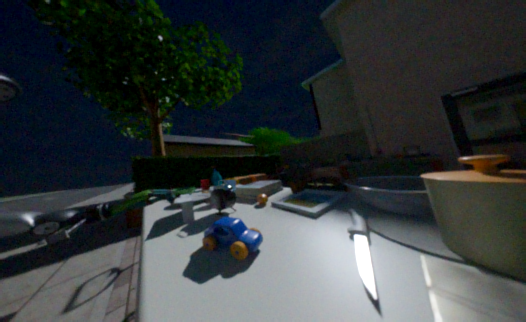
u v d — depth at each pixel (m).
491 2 1.766
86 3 1.666
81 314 0.689
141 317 0.137
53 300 0.792
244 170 3.487
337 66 4.806
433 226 0.244
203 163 2.804
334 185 3.383
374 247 0.205
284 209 0.412
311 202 0.436
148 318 0.135
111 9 1.882
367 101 2.792
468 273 0.081
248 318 0.126
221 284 0.166
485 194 0.145
